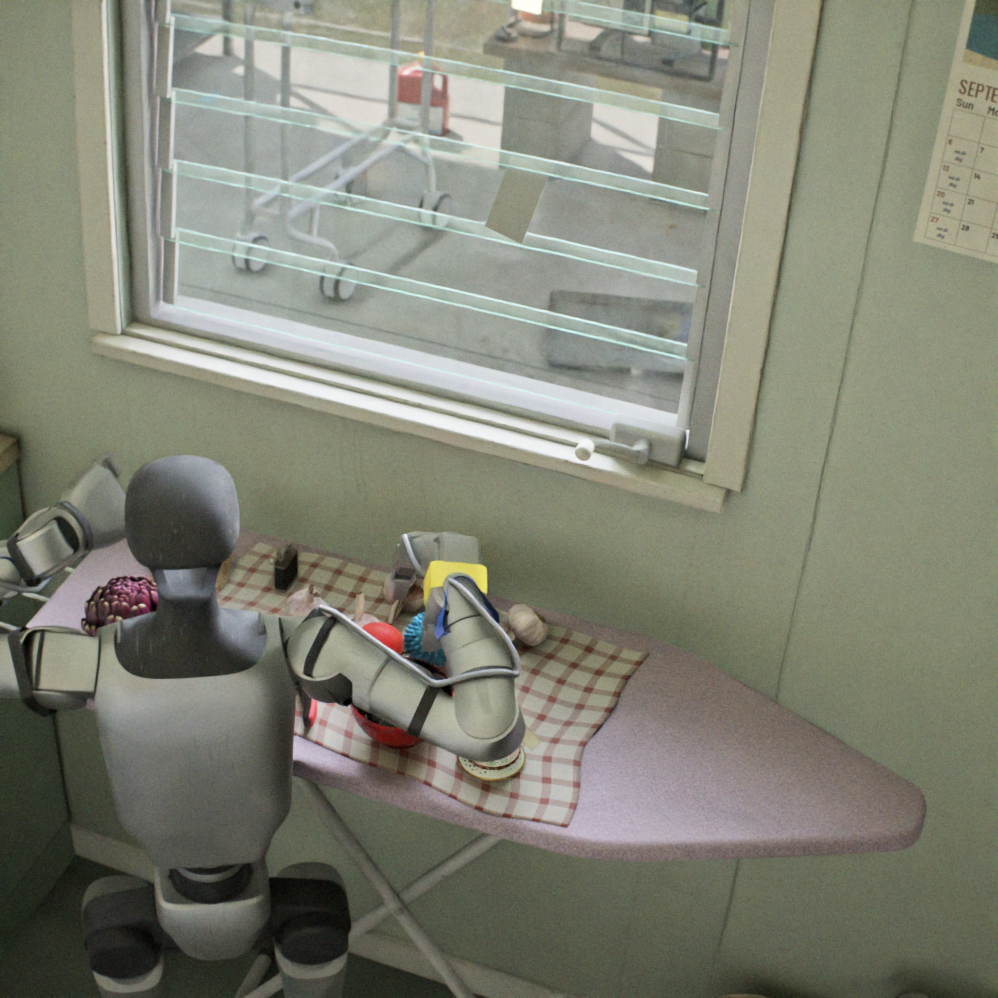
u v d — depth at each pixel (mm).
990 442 1869
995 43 1615
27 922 2718
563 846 1831
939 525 1951
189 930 1850
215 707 1643
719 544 2065
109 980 1972
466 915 2613
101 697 1627
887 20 1640
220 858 1787
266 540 2206
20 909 2685
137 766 1670
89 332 2196
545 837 1832
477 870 2543
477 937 2635
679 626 2156
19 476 2391
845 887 2322
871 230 1777
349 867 2638
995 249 1739
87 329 2194
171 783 1693
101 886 1921
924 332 1821
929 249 1765
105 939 1867
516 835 1841
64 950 2681
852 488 1961
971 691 2068
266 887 1876
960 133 1681
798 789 1918
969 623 2013
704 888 2410
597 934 2540
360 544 2249
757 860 2345
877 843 1869
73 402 2275
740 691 2048
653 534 2088
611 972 2582
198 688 1630
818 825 1873
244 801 1734
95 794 2754
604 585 2157
